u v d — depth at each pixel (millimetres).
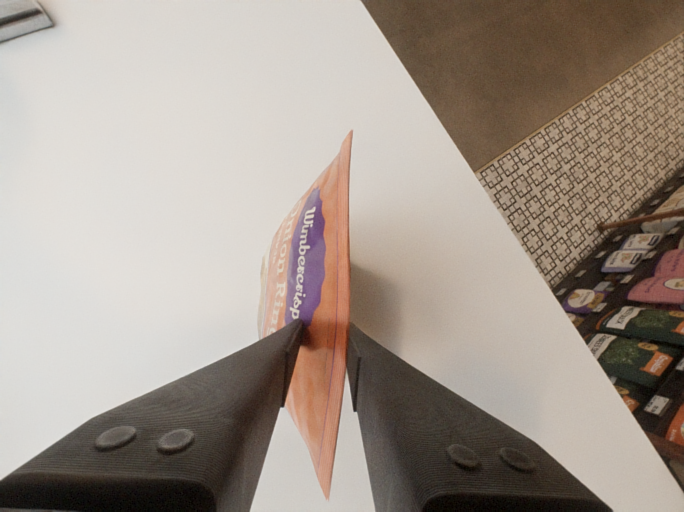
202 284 278
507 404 342
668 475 388
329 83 336
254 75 316
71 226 257
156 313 265
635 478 375
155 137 283
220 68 307
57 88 268
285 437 279
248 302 286
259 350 82
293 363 106
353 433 295
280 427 279
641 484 376
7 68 260
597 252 1524
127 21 290
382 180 338
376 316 316
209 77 303
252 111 310
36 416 235
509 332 355
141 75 287
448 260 346
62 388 242
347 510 285
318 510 278
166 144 285
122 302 260
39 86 264
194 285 276
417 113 361
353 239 320
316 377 131
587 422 367
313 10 343
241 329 281
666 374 820
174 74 295
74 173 263
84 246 258
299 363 140
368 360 82
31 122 260
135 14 293
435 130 365
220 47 310
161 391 51
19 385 235
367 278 319
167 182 281
